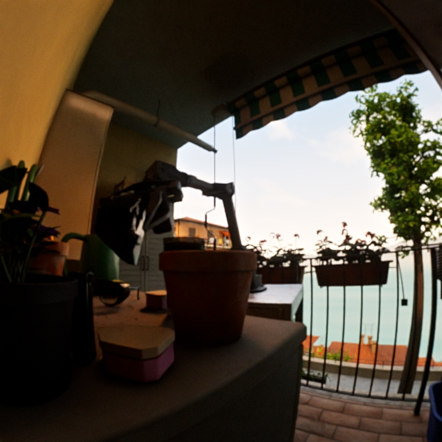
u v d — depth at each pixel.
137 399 0.099
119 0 0.785
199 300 0.199
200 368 0.151
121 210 0.240
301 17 0.965
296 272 1.318
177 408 0.099
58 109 0.934
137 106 1.966
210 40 1.238
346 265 1.138
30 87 0.283
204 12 0.983
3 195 0.330
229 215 0.785
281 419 0.199
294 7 0.893
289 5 0.884
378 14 0.747
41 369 0.075
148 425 0.081
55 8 0.168
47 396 0.074
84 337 0.140
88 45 0.967
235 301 0.209
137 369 0.120
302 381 1.293
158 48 1.274
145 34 1.119
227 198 0.762
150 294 0.387
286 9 0.920
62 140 0.968
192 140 2.169
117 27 1.003
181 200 0.366
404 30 0.250
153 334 0.154
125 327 0.165
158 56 1.357
